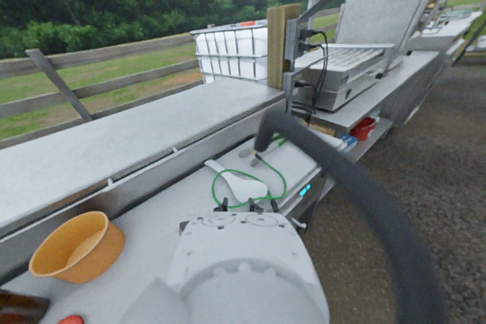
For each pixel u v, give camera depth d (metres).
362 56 0.867
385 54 0.913
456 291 0.902
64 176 0.388
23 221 0.321
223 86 0.784
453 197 1.291
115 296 0.296
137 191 0.439
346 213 1.280
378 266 1.010
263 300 0.054
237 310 0.050
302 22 0.571
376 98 0.848
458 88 2.621
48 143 0.527
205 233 0.123
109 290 0.304
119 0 43.211
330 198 1.394
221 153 0.578
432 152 1.665
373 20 1.049
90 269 0.305
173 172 0.485
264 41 1.545
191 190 0.464
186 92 0.776
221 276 0.065
